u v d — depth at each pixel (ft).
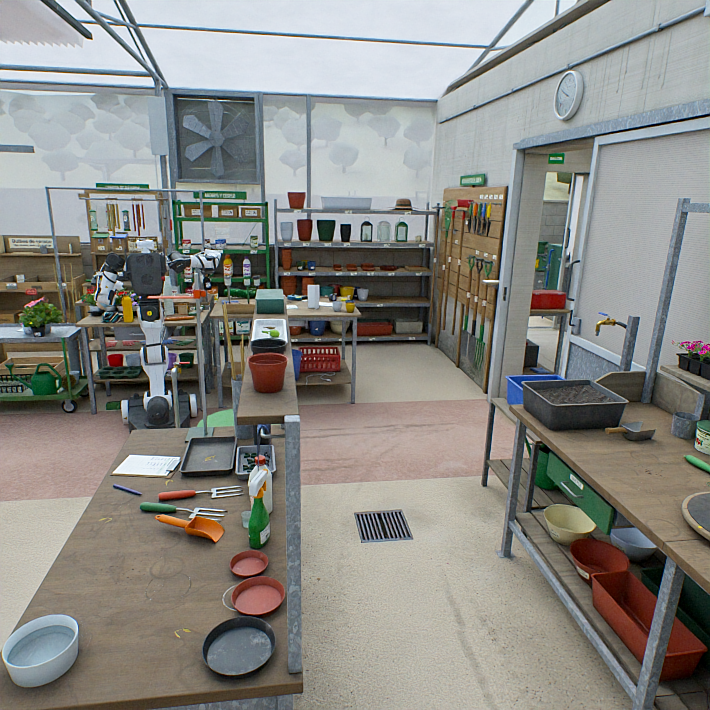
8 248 20.289
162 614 4.456
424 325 24.033
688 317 8.517
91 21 15.363
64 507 10.497
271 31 16.085
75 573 4.910
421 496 11.160
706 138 8.095
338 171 21.913
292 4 14.682
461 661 7.205
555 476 7.487
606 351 10.544
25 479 11.477
